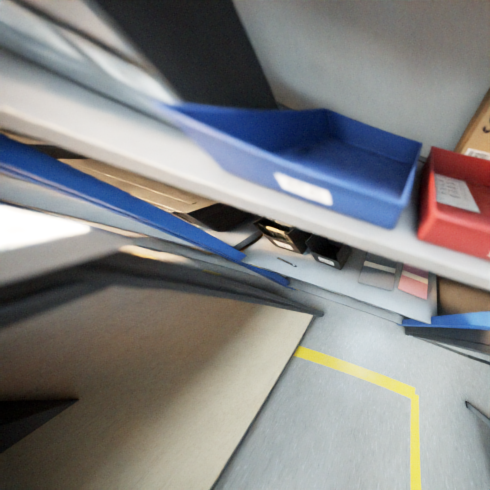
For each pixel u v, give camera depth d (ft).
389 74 0.993
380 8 0.872
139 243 2.811
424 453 2.085
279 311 2.142
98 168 1.648
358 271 1.877
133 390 1.624
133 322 1.904
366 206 0.446
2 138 0.820
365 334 2.770
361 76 1.037
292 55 1.090
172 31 0.514
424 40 0.887
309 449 1.933
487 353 1.066
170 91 0.526
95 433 1.509
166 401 1.590
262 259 1.734
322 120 0.927
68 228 0.420
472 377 2.691
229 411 1.570
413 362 2.636
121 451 1.464
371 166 0.862
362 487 1.875
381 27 0.901
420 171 1.000
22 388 1.639
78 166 1.626
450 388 2.525
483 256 0.489
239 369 1.732
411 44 0.904
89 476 1.420
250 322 2.007
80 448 1.477
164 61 0.504
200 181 0.490
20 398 1.611
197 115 0.473
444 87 0.971
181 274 0.595
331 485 1.848
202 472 1.416
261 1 1.006
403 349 2.733
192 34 0.542
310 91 1.184
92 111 0.576
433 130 1.128
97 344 1.792
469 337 1.218
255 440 1.927
